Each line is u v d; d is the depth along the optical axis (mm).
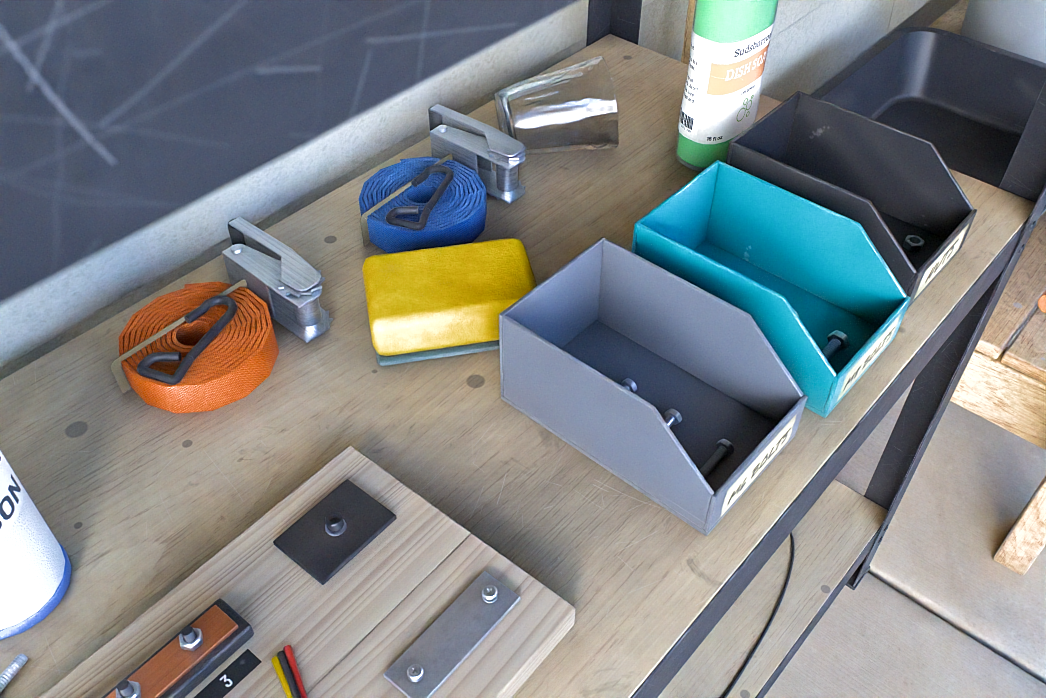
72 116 100
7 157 97
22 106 96
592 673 477
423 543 510
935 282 692
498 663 461
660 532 537
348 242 722
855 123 720
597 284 630
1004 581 1141
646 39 1107
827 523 1056
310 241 723
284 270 630
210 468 568
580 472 567
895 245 641
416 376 622
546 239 726
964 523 1201
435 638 467
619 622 497
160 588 510
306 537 507
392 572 497
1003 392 1126
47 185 102
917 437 984
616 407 525
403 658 460
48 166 101
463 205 717
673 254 610
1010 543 1129
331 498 526
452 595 488
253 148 121
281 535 508
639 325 628
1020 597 1126
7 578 465
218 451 577
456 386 616
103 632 491
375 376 622
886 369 629
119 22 99
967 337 878
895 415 1329
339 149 803
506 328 558
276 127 122
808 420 597
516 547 529
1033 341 1110
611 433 543
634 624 496
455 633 469
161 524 539
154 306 633
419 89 844
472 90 898
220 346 606
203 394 589
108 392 611
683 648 506
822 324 654
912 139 696
